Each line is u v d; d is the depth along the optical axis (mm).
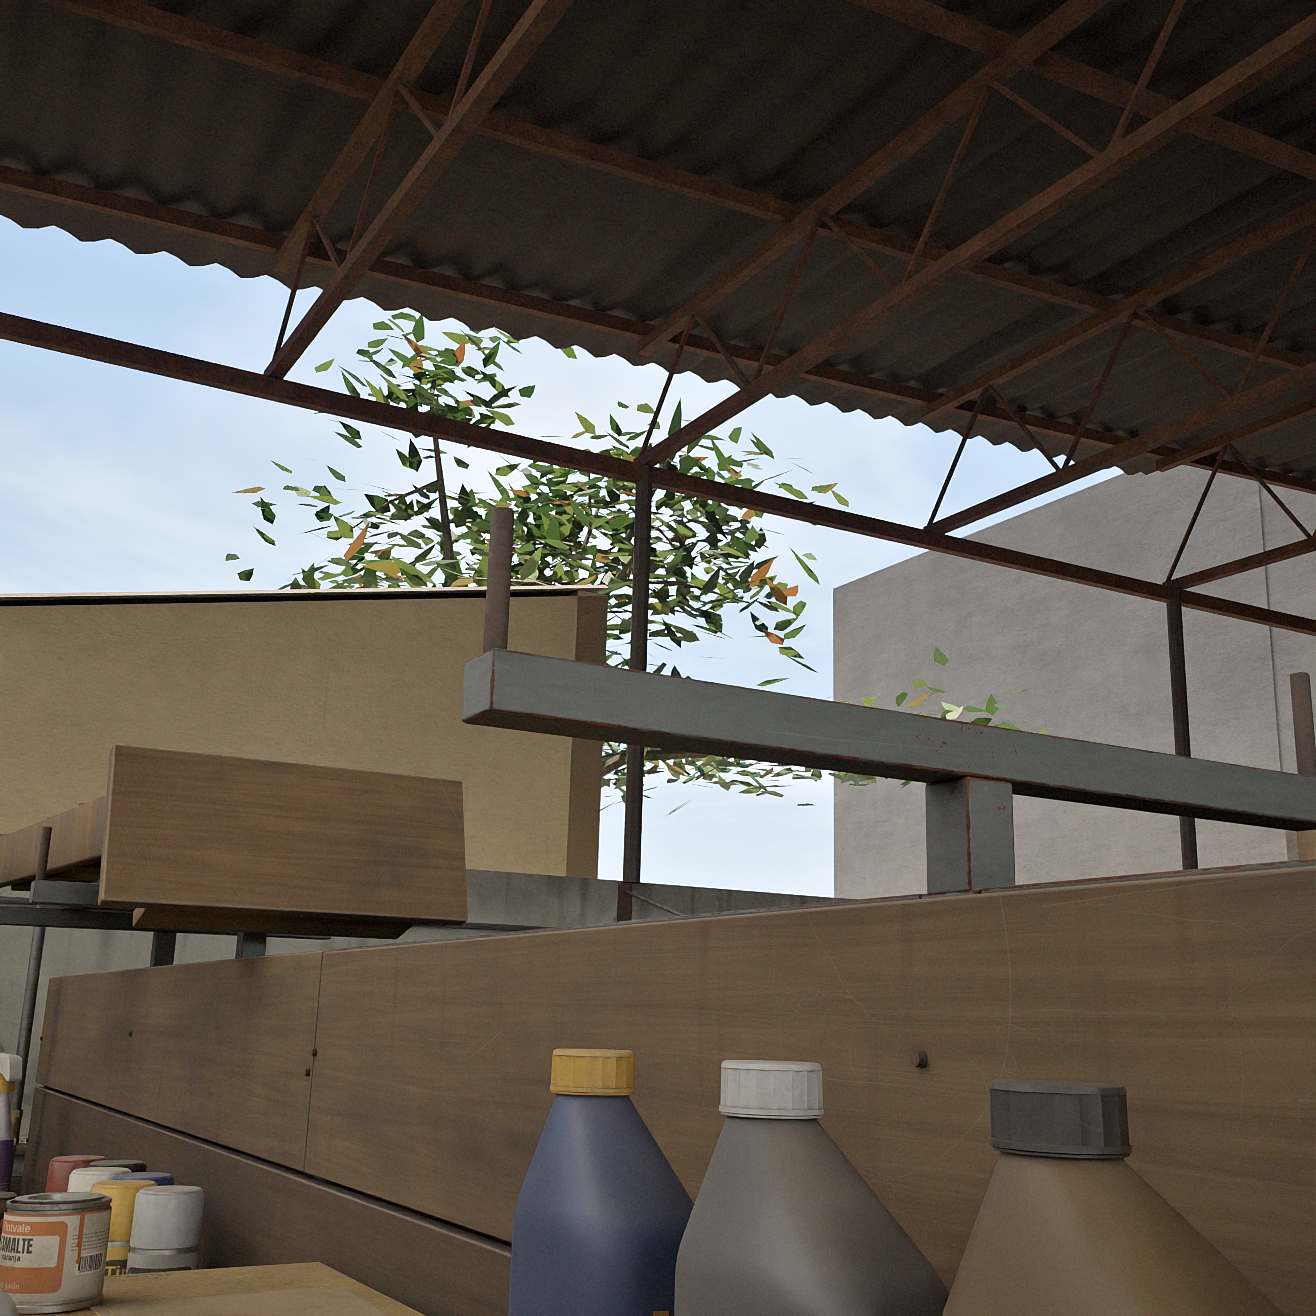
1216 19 4233
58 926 2084
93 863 1867
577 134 4753
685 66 4420
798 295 5897
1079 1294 376
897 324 6090
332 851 1643
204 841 1576
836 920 698
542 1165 650
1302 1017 475
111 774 1561
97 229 5290
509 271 5652
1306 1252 463
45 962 4501
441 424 5456
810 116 4654
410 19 4168
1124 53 4368
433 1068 1109
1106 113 4654
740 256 5579
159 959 2141
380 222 4156
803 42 4314
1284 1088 477
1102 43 4339
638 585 5746
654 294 5847
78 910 2100
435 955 1139
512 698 552
